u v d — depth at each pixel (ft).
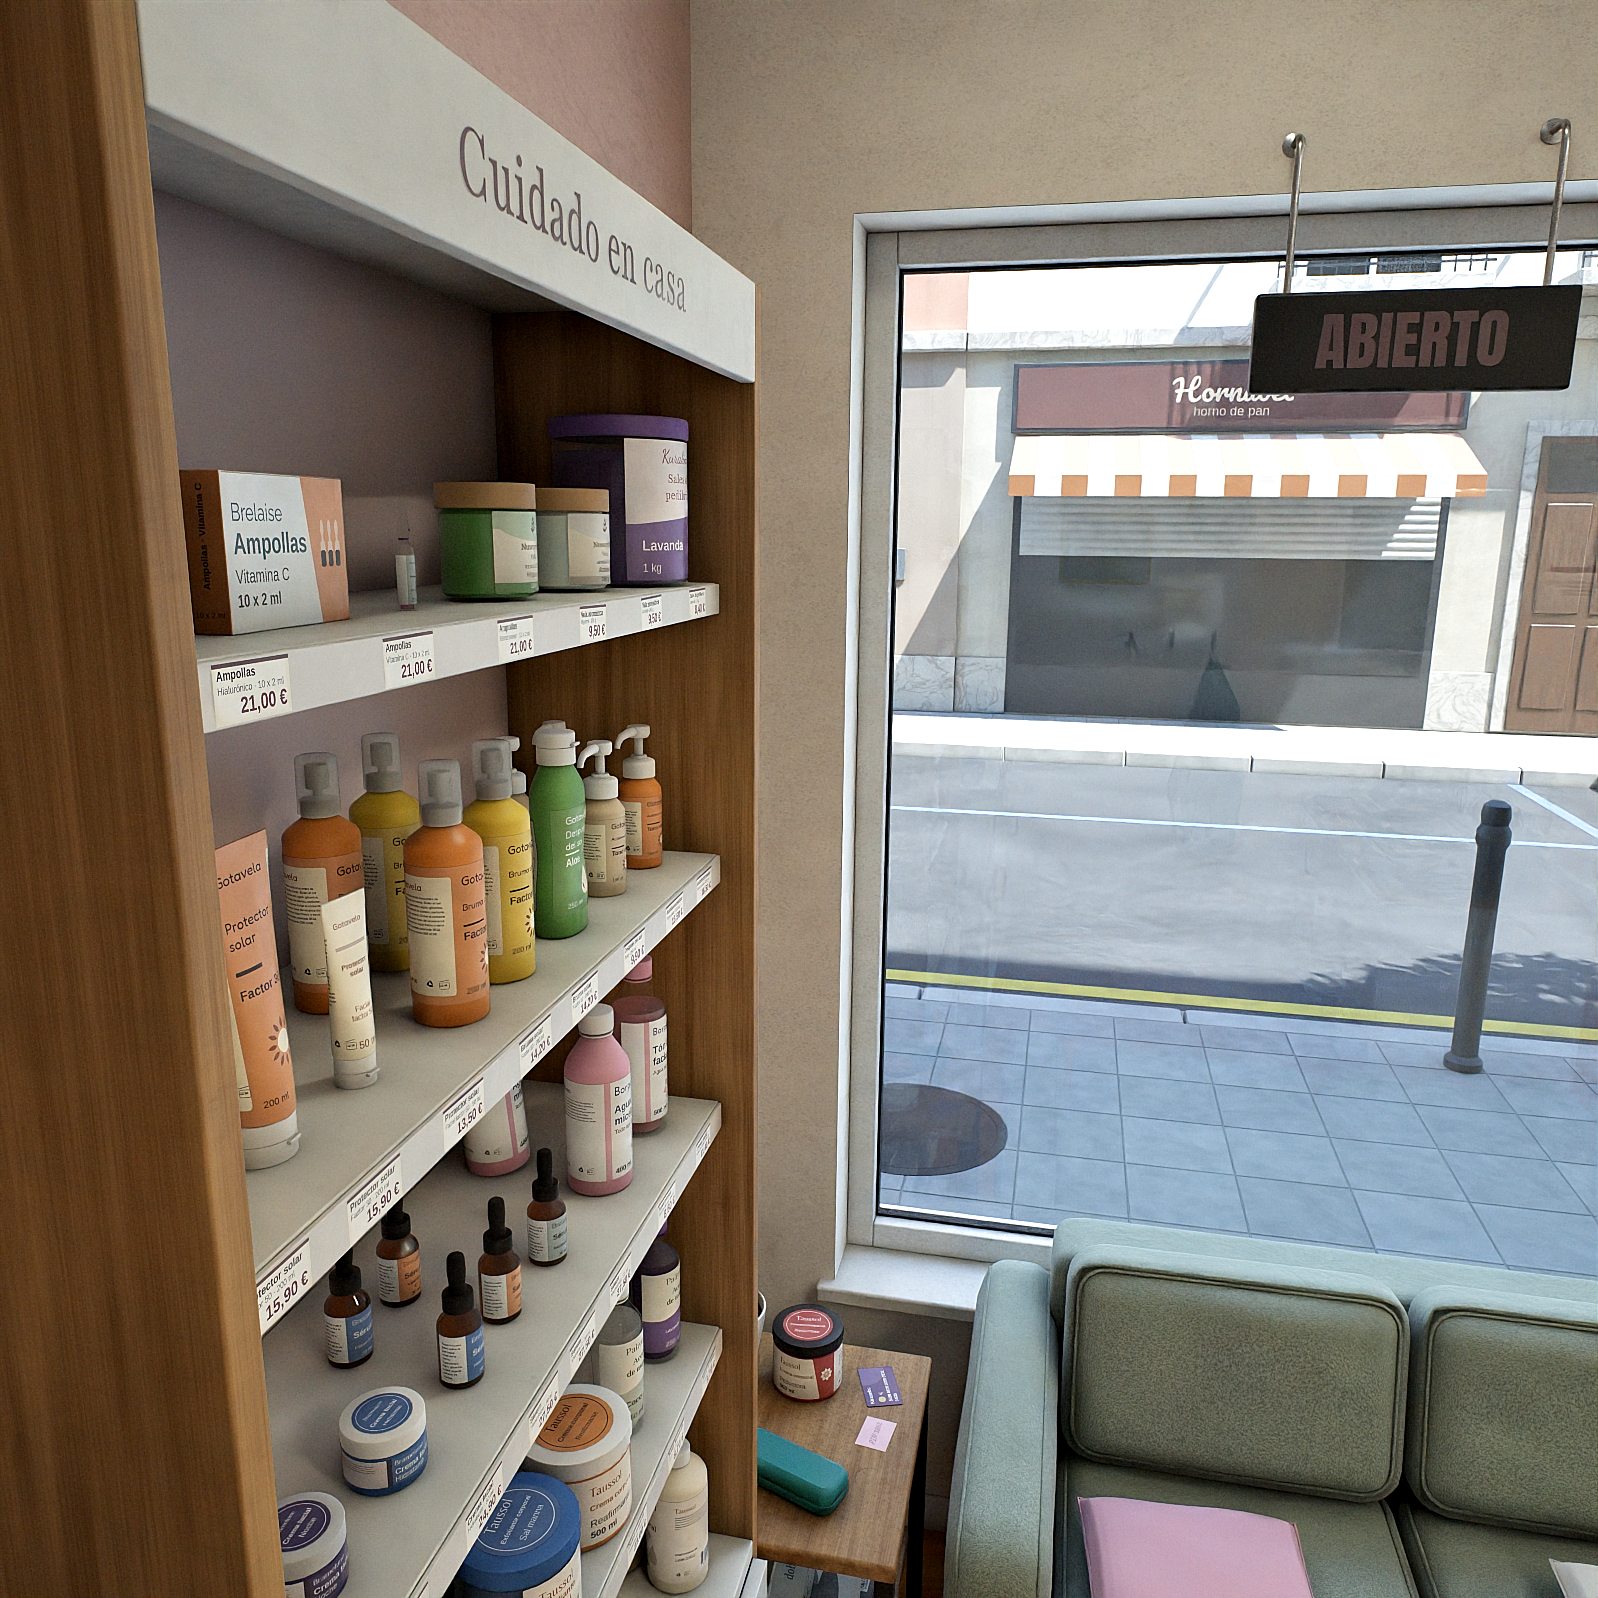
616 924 3.491
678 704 4.175
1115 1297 5.940
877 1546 5.182
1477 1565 5.487
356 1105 2.393
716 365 3.492
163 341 1.388
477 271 3.369
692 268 3.219
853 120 5.928
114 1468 1.684
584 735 4.273
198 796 1.486
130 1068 1.534
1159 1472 6.008
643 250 2.859
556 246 2.394
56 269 1.330
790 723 6.620
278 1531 1.730
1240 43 5.511
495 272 2.225
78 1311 1.638
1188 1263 6.000
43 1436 1.701
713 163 6.109
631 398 3.993
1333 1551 5.542
